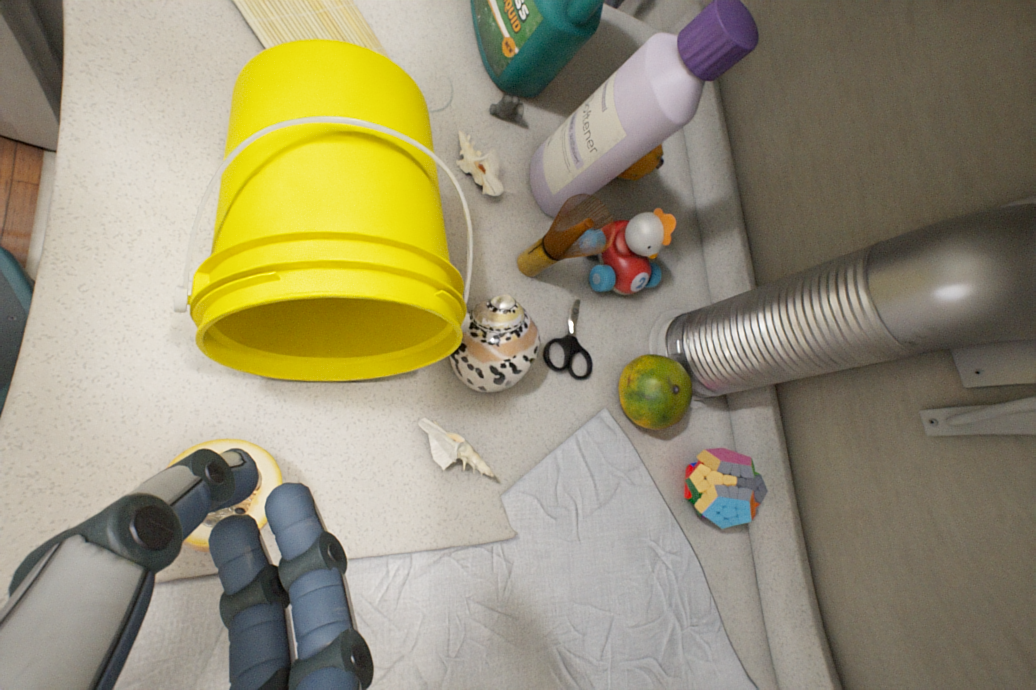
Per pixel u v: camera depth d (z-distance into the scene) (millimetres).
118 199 428
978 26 549
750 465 586
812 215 649
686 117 485
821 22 665
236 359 405
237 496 157
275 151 348
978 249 416
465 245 572
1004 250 409
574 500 550
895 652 551
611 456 586
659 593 571
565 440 569
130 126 446
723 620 608
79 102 435
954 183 537
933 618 529
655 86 476
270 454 397
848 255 504
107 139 436
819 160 648
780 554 624
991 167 520
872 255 474
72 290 399
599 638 523
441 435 484
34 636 97
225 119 484
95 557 108
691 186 787
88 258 408
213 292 322
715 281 736
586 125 550
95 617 101
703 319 617
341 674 135
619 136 518
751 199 723
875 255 471
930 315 434
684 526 616
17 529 358
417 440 492
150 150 448
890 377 563
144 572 111
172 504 127
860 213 602
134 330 409
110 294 408
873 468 569
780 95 700
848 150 620
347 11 565
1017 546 491
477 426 524
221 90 490
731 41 431
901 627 546
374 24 590
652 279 660
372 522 455
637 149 520
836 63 643
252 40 517
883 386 567
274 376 432
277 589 160
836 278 492
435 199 401
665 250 724
